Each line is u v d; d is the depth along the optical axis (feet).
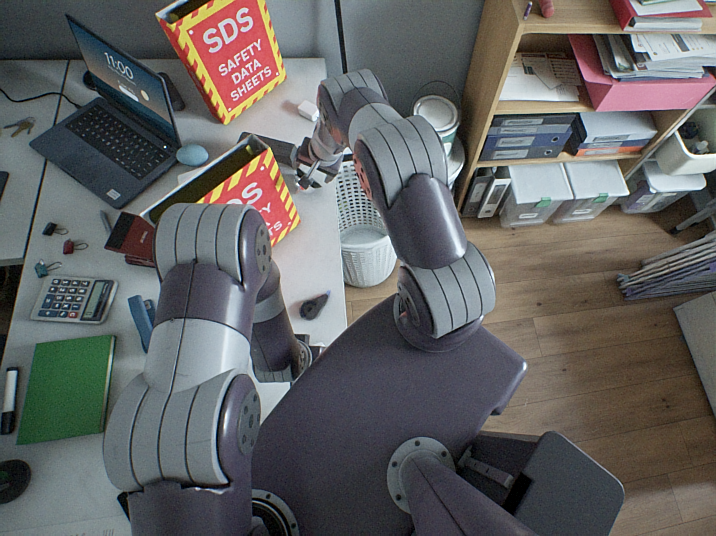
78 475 2.585
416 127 1.369
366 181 1.394
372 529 1.539
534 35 4.380
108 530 2.500
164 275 1.119
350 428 1.662
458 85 4.984
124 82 3.240
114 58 3.096
